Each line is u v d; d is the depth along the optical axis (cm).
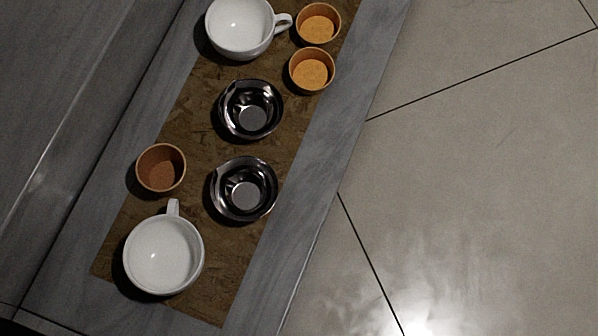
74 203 99.4
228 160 97.3
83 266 95.7
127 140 102.6
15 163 81.0
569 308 108.8
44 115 83.3
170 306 93.8
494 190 115.7
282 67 107.4
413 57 124.8
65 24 88.0
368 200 114.8
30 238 89.9
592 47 126.1
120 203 99.1
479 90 122.5
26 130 82.6
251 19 108.8
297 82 105.6
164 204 99.0
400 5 111.9
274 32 104.0
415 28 127.0
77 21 88.2
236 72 106.9
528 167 117.3
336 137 103.3
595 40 126.6
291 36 109.4
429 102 121.6
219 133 103.1
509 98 122.1
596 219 114.1
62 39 87.2
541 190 115.9
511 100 121.9
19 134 82.4
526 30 127.2
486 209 114.5
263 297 94.4
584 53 125.6
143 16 99.0
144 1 97.5
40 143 82.0
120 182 100.2
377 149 118.2
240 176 100.1
